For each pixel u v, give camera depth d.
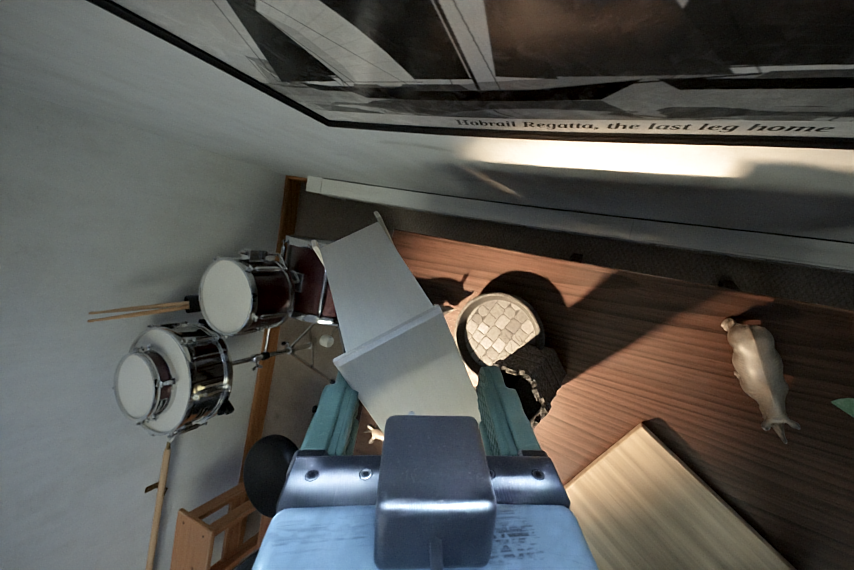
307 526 0.113
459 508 0.099
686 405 0.501
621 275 0.529
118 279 1.377
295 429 1.987
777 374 0.422
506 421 0.178
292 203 1.928
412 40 0.330
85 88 0.864
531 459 0.145
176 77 0.632
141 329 1.474
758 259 1.070
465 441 0.119
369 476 0.131
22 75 0.859
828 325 0.445
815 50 0.258
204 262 1.621
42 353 1.249
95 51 0.588
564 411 0.564
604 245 1.344
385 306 0.212
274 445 1.456
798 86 0.302
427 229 1.644
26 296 1.188
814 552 0.454
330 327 1.884
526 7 0.261
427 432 0.122
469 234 1.560
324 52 0.390
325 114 0.612
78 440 1.384
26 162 1.130
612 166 0.638
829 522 0.448
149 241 1.433
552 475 0.139
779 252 1.003
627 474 0.515
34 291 1.201
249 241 1.779
